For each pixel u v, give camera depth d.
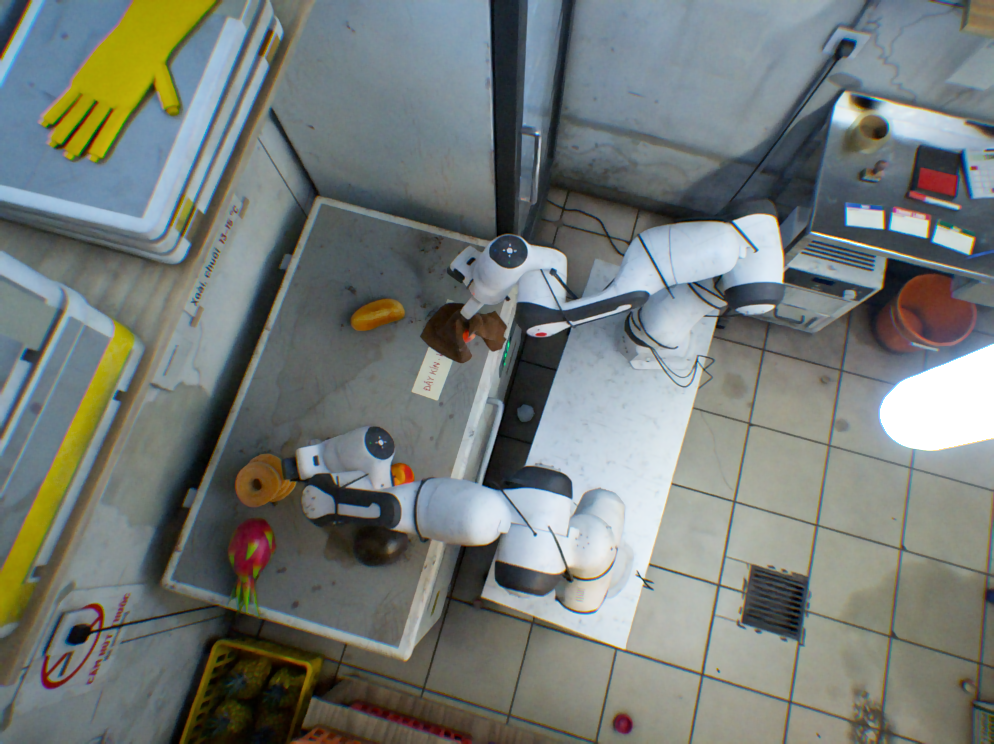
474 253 1.398
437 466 1.643
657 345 1.538
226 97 0.926
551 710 2.287
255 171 1.670
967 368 0.417
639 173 2.549
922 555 2.435
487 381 1.701
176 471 1.689
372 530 1.517
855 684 2.320
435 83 1.339
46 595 0.824
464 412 1.678
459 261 1.388
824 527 2.456
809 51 1.805
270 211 1.802
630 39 1.935
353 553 1.588
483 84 1.300
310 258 1.782
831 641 2.354
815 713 2.295
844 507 2.474
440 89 1.353
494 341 1.720
